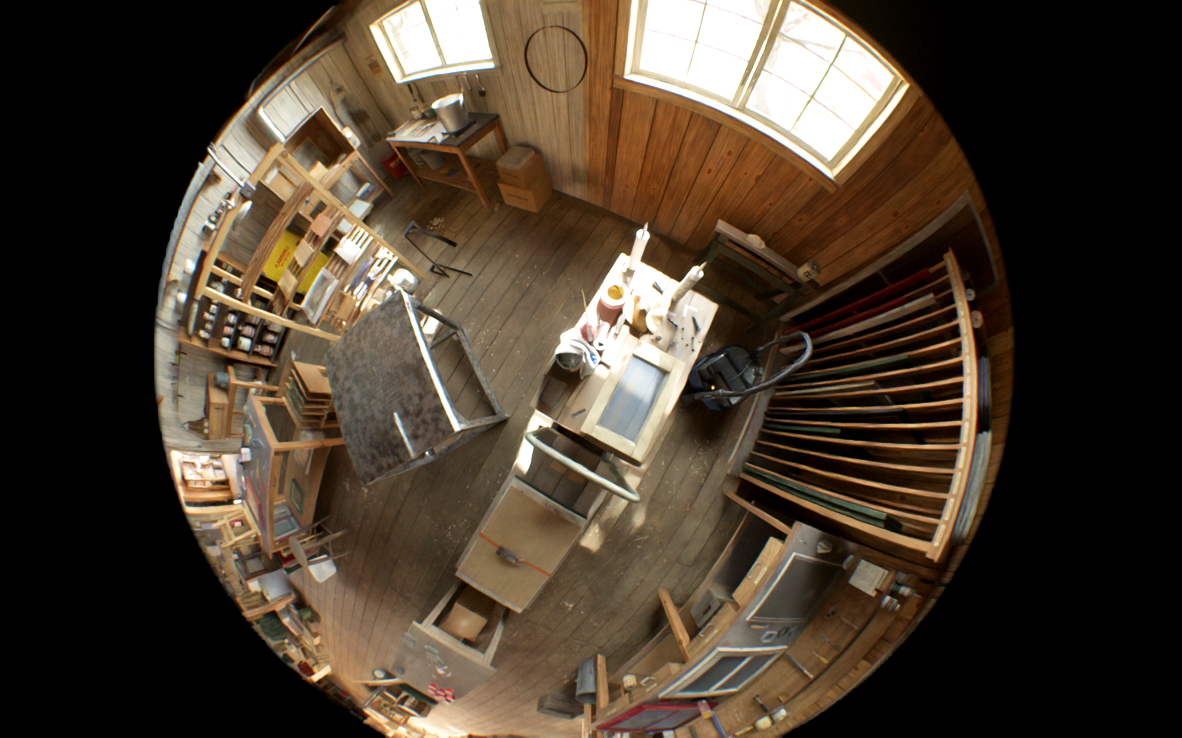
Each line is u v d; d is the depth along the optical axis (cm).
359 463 90.7
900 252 65.5
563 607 139.1
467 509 157.5
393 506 155.5
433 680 56.4
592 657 123.8
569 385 94.1
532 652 125.0
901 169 34.8
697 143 111.1
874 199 62.7
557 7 50.4
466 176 199.8
